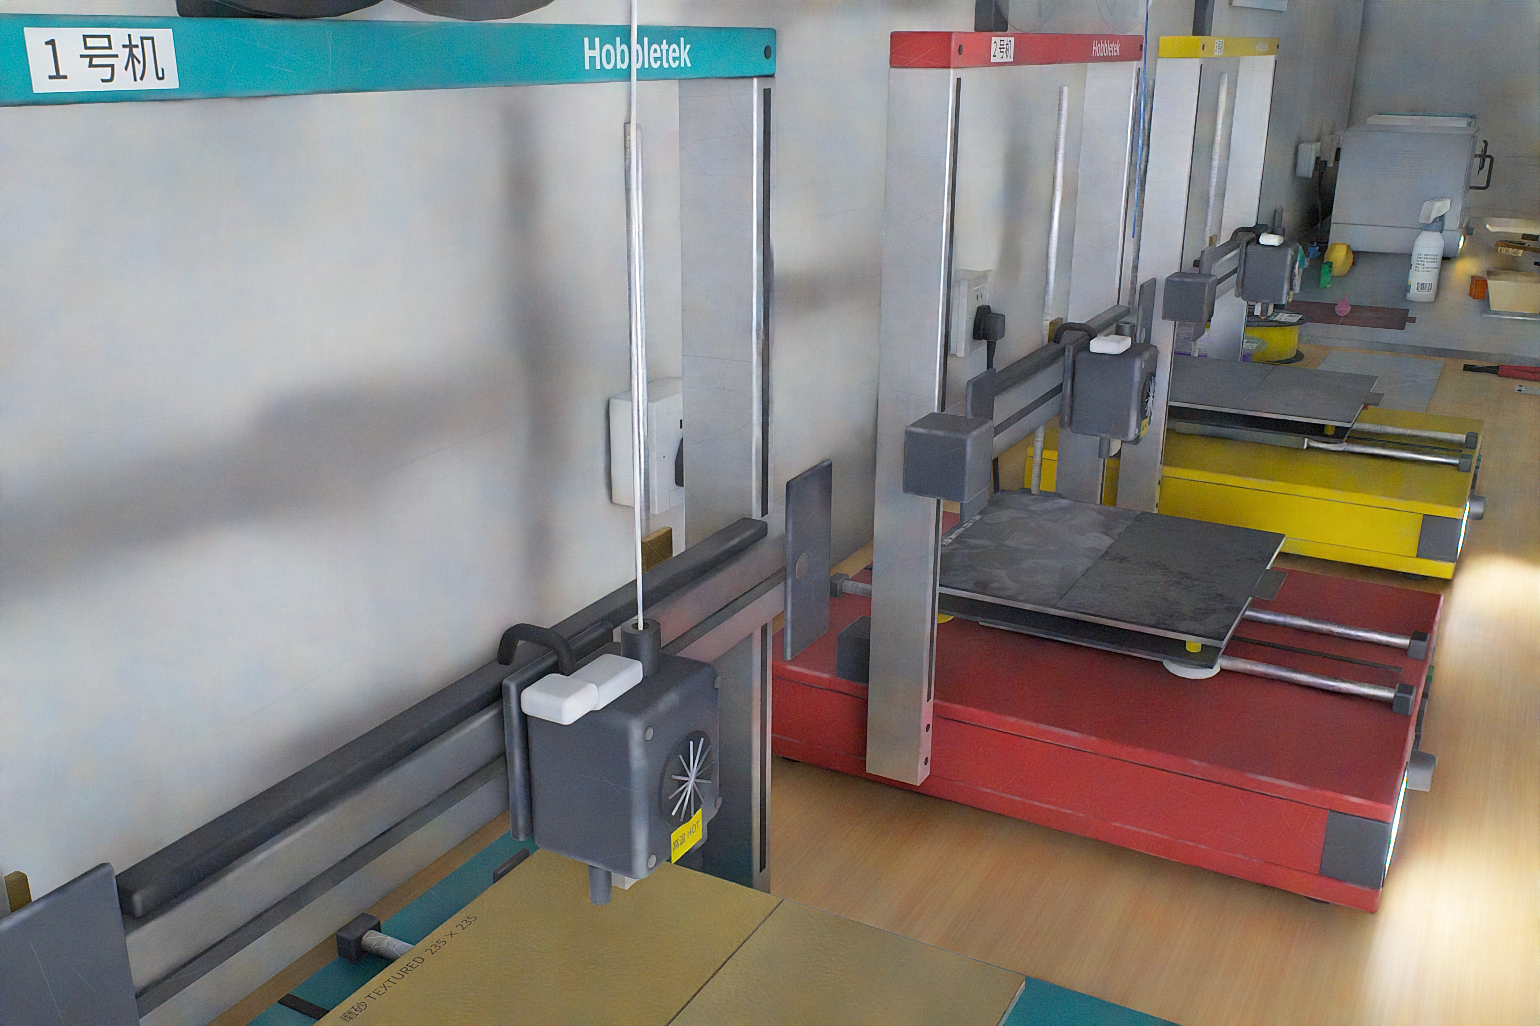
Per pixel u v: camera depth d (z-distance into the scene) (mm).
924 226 831
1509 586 1385
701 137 625
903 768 948
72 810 699
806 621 679
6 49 313
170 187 691
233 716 781
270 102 736
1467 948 831
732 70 587
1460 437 1543
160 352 701
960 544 1078
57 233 642
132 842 734
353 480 834
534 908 625
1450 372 2280
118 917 347
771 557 643
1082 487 1254
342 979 661
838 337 1395
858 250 1404
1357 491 1389
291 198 758
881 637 927
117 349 679
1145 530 1112
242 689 784
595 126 987
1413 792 1003
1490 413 2030
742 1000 566
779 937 606
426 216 852
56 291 646
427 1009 559
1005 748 929
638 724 455
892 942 603
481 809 479
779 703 1007
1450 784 1015
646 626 488
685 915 621
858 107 1351
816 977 580
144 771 734
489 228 905
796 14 1215
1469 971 810
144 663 723
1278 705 941
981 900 874
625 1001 565
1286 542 1431
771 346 657
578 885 642
